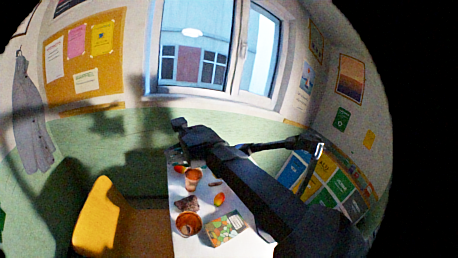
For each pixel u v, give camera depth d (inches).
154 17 13.96
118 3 8.04
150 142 31.46
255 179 3.71
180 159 13.18
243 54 21.16
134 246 18.89
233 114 30.23
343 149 20.24
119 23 11.62
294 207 2.26
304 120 36.03
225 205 19.24
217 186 23.04
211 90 27.70
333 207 18.19
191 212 13.72
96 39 12.20
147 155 33.95
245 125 33.11
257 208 2.95
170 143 32.80
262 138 37.79
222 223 15.45
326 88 24.36
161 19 15.13
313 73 21.34
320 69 19.45
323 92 26.71
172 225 15.58
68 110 19.50
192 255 11.85
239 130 33.92
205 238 14.10
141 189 43.56
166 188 45.37
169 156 13.16
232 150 5.77
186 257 11.56
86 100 20.32
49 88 13.64
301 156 39.48
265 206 2.65
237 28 16.96
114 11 9.13
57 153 24.34
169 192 20.89
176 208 18.23
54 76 12.62
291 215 2.05
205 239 13.96
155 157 34.92
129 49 16.42
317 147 6.98
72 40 9.55
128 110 24.88
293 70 21.88
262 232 13.82
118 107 23.39
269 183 3.44
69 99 18.11
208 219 16.86
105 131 26.60
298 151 41.37
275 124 34.74
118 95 22.12
